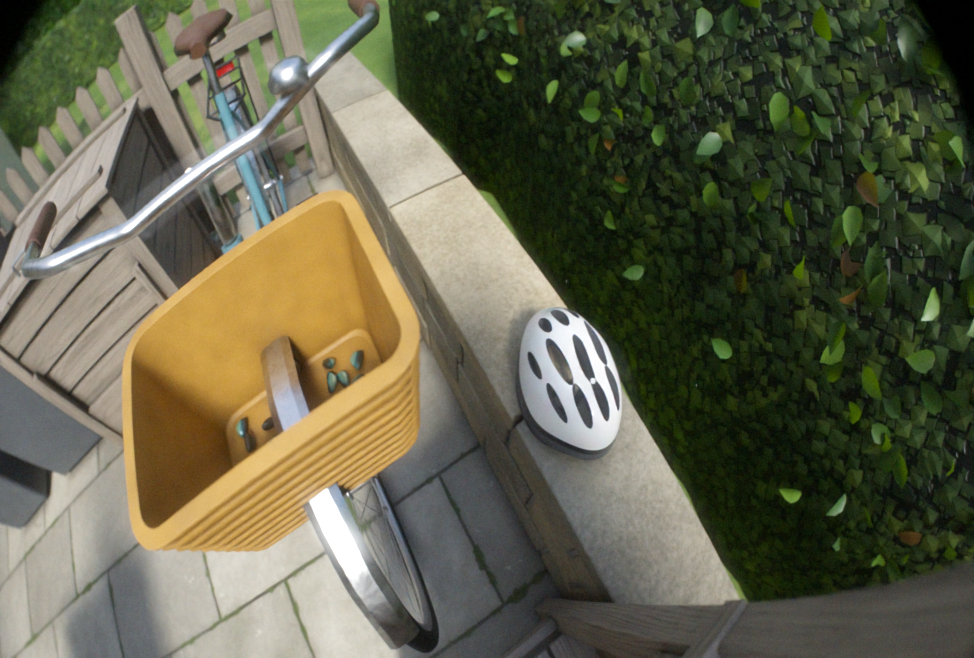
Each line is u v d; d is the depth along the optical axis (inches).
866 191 11.97
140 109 30.58
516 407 27.96
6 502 28.47
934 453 12.02
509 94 42.87
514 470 34.73
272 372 17.70
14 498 30.03
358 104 44.06
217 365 17.10
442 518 42.64
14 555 32.60
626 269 39.05
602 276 43.03
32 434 29.38
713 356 31.90
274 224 14.75
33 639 28.17
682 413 38.95
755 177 20.64
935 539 12.04
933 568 12.43
